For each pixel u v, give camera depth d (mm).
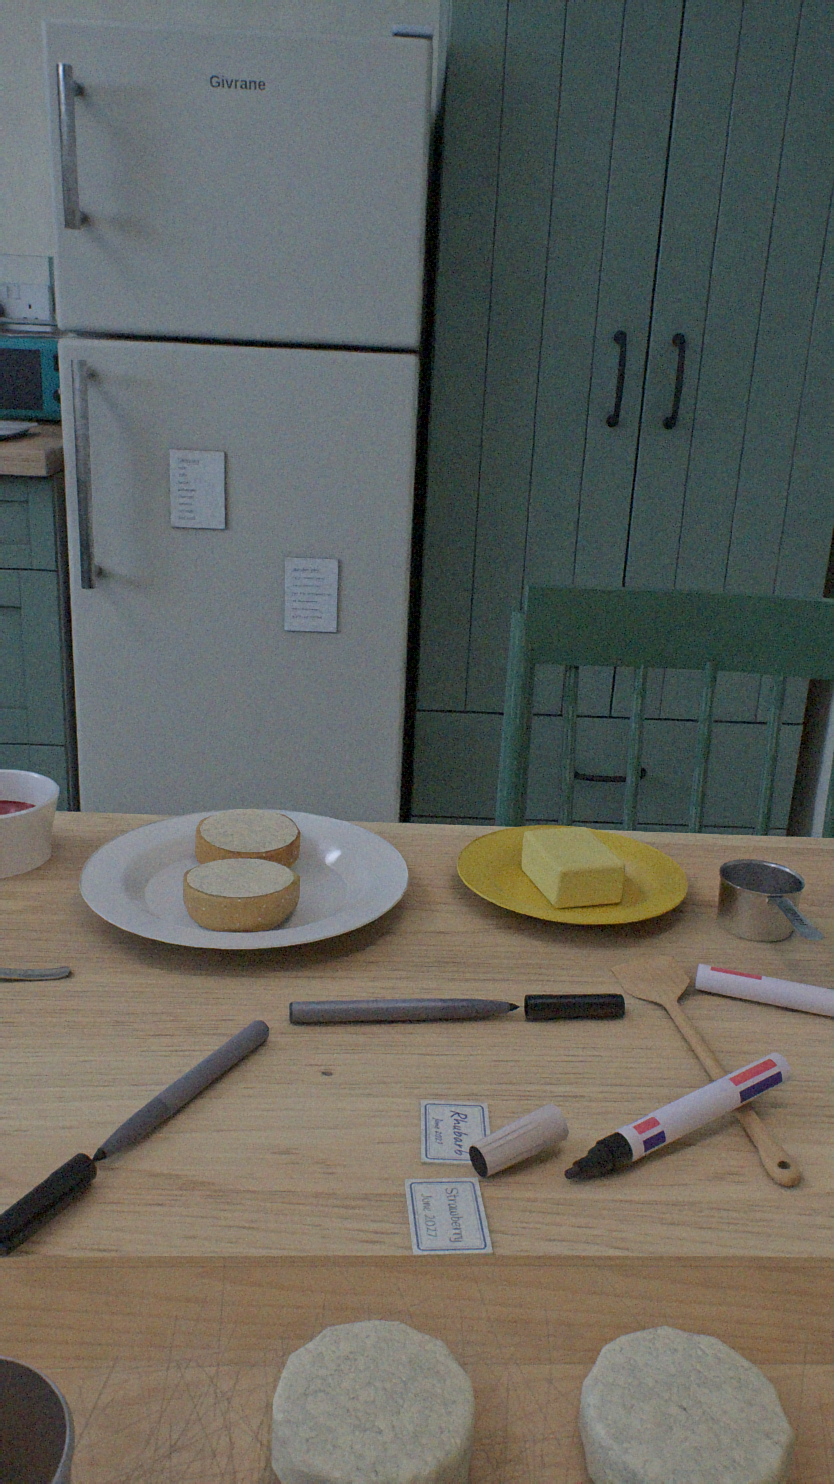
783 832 2188
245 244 1770
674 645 1169
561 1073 569
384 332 1811
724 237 1870
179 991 624
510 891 743
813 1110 550
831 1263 433
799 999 627
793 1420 370
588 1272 423
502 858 778
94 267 1777
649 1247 462
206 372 1825
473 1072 566
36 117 2255
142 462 1866
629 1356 362
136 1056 567
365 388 1836
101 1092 539
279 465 1870
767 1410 347
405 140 1730
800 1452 359
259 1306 402
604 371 1930
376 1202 479
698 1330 401
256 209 1755
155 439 1855
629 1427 339
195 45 1689
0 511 1914
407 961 664
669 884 740
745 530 2014
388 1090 550
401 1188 487
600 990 643
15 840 737
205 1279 412
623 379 1890
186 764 2023
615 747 2131
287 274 1784
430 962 664
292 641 1959
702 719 1180
